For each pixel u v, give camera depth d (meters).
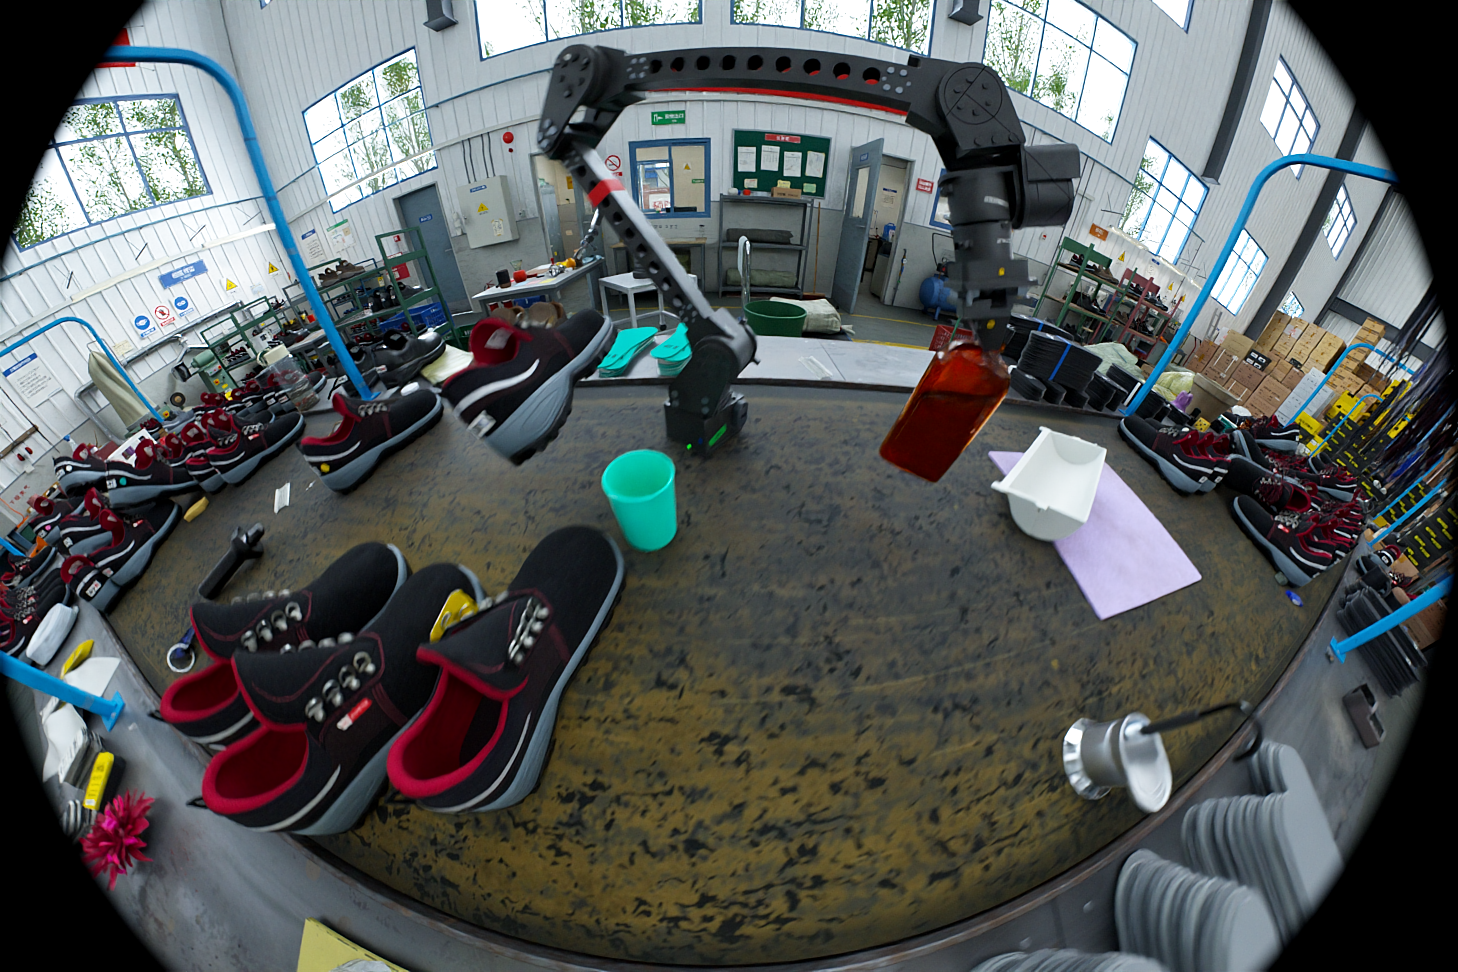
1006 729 0.214
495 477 0.469
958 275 0.240
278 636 0.163
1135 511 0.403
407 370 0.717
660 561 0.372
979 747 0.208
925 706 0.245
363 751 0.147
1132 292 1.956
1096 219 2.705
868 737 0.232
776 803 0.198
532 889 0.135
